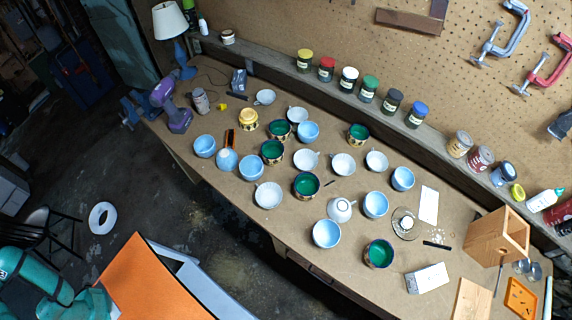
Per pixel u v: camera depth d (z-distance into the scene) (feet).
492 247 1.634
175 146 2.722
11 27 4.917
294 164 2.621
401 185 2.257
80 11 5.699
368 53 2.109
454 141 1.877
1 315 0.557
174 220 5.034
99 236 4.554
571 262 1.677
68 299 1.234
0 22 4.299
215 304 3.448
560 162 1.229
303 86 3.116
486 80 1.446
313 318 3.969
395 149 2.801
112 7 4.533
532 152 1.444
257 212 2.276
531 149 1.438
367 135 2.682
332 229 2.118
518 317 1.460
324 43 2.358
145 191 5.420
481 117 1.698
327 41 2.313
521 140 1.483
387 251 1.951
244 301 4.122
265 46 2.957
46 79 7.599
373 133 2.901
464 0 1.160
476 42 1.311
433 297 1.759
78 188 5.277
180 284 2.174
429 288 1.639
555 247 1.590
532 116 1.277
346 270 1.961
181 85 3.453
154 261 2.287
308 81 2.539
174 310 1.998
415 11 1.496
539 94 1.129
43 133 6.597
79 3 5.471
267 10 2.451
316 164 2.483
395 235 2.153
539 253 1.857
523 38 0.998
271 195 2.359
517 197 1.619
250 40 3.038
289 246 2.089
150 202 5.251
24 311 2.837
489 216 1.847
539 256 1.833
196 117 3.020
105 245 4.448
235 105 3.164
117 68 7.102
